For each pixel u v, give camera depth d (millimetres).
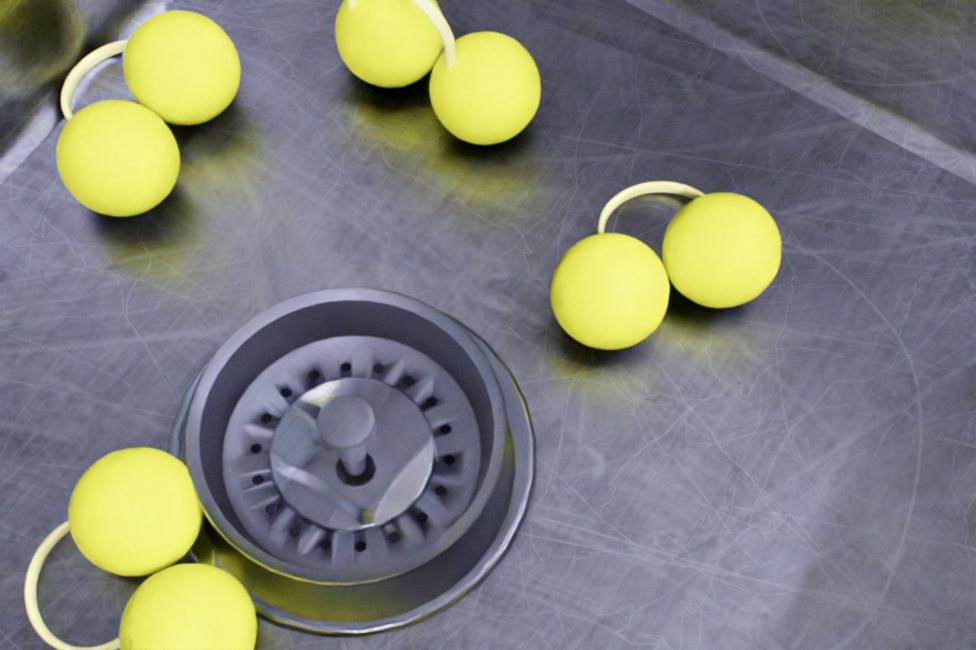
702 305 369
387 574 318
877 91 388
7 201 376
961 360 364
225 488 342
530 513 344
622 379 359
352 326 356
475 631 333
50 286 366
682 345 364
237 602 311
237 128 387
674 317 367
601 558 340
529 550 341
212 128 387
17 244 371
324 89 393
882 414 357
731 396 358
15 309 363
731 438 354
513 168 384
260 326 343
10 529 340
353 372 357
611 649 332
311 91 392
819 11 377
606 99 394
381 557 338
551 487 347
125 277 368
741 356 363
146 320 363
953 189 384
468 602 335
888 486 350
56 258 370
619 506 346
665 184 378
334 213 377
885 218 380
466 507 342
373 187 381
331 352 359
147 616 304
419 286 369
